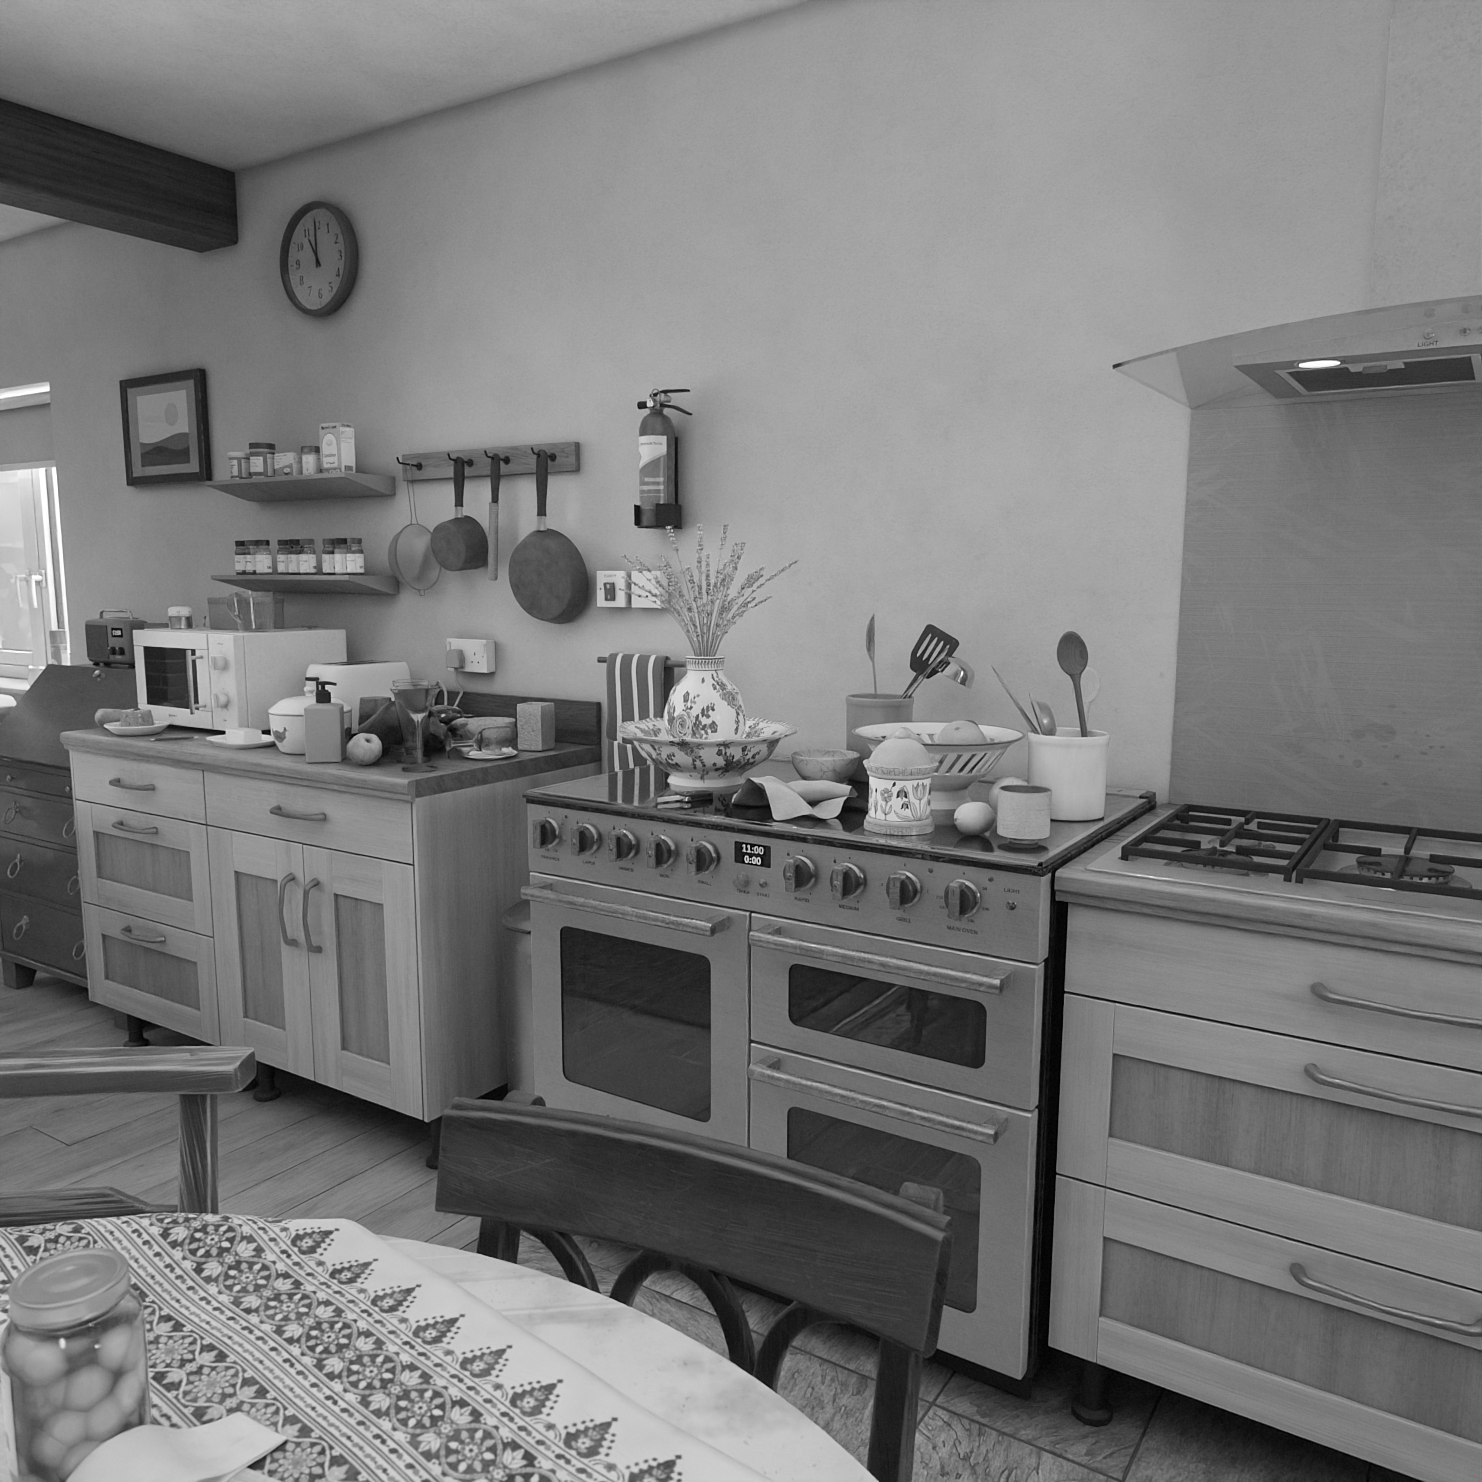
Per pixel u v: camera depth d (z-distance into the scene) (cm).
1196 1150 168.6
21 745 365.7
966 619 241.3
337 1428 81.8
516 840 275.1
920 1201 95.1
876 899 185.7
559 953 224.4
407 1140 282.5
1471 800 196.5
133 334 385.5
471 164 298.5
